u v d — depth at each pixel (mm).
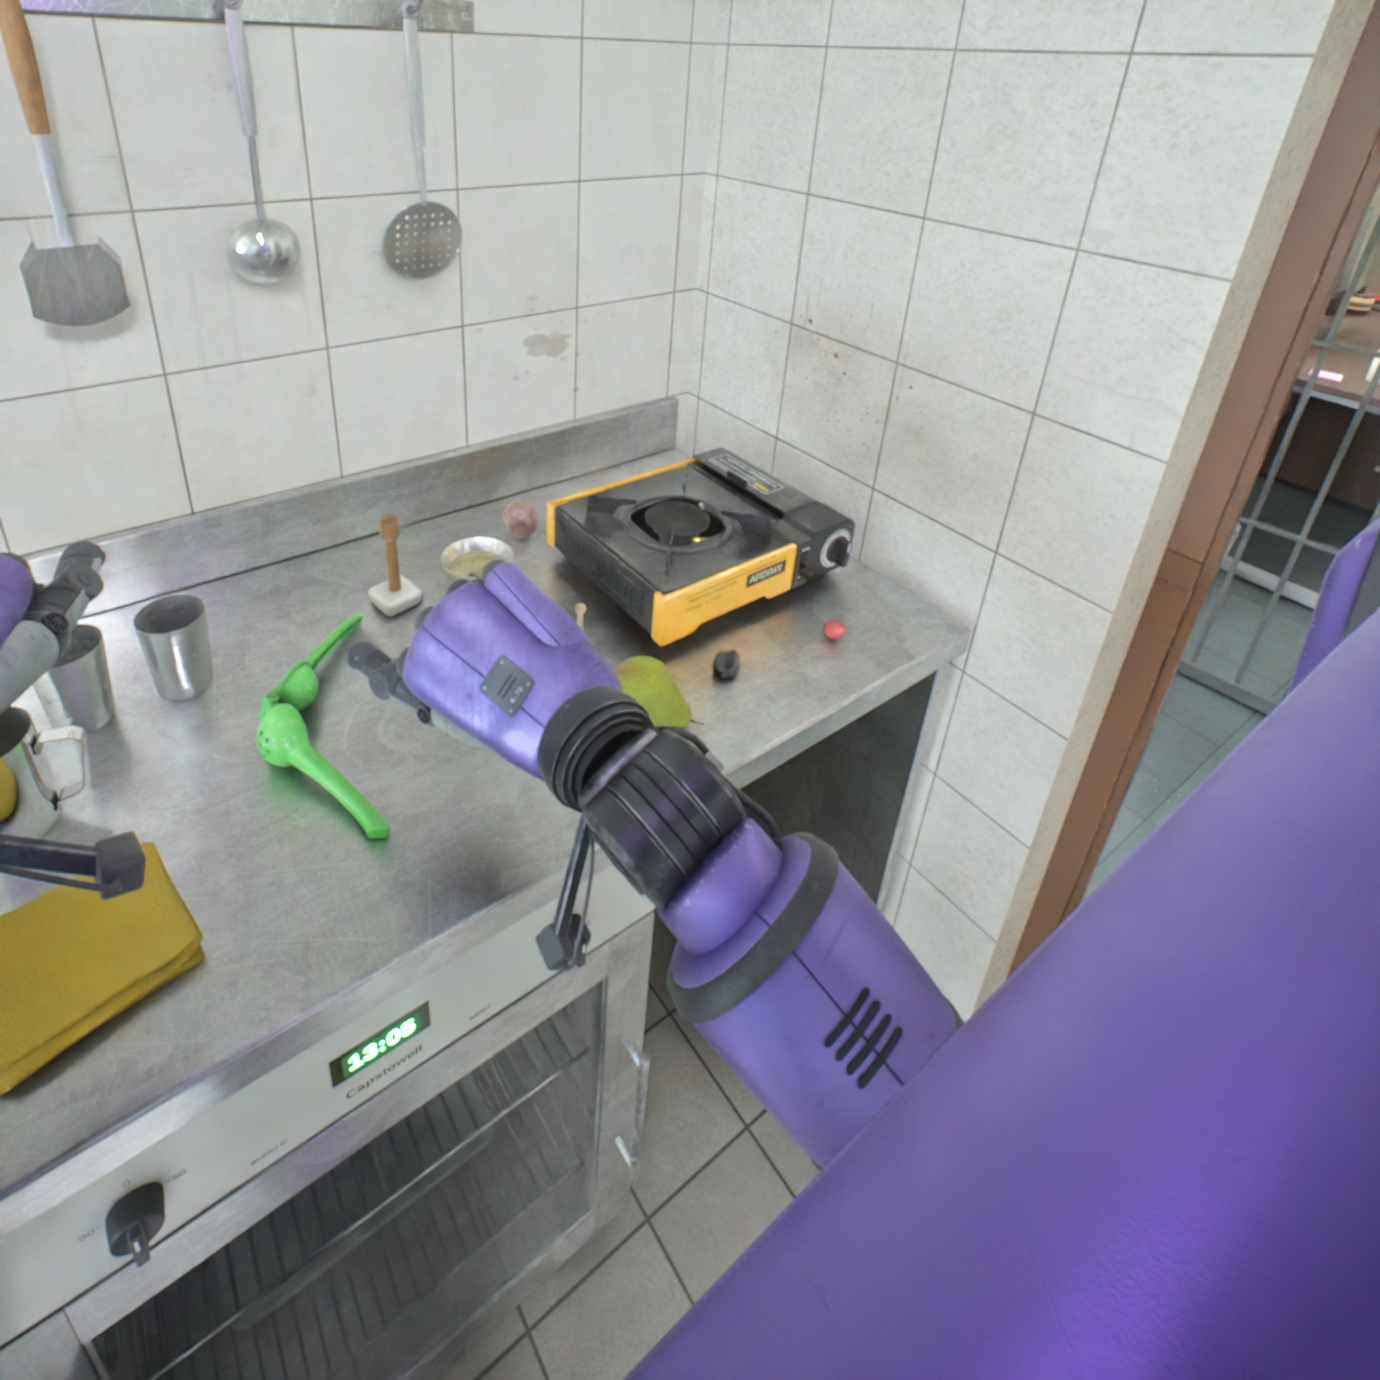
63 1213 586
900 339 1120
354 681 951
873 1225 60
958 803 1200
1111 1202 58
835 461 1265
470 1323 1016
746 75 1251
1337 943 74
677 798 525
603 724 589
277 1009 626
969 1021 83
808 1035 464
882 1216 61
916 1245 57
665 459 1498
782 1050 465
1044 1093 66
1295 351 837
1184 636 982
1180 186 809
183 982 642
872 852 1295
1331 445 3255
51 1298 608
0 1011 606
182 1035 609
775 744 889
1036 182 924
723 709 930
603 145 1242
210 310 1010
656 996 1488
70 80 853
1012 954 1279
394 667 750
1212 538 931
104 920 674
